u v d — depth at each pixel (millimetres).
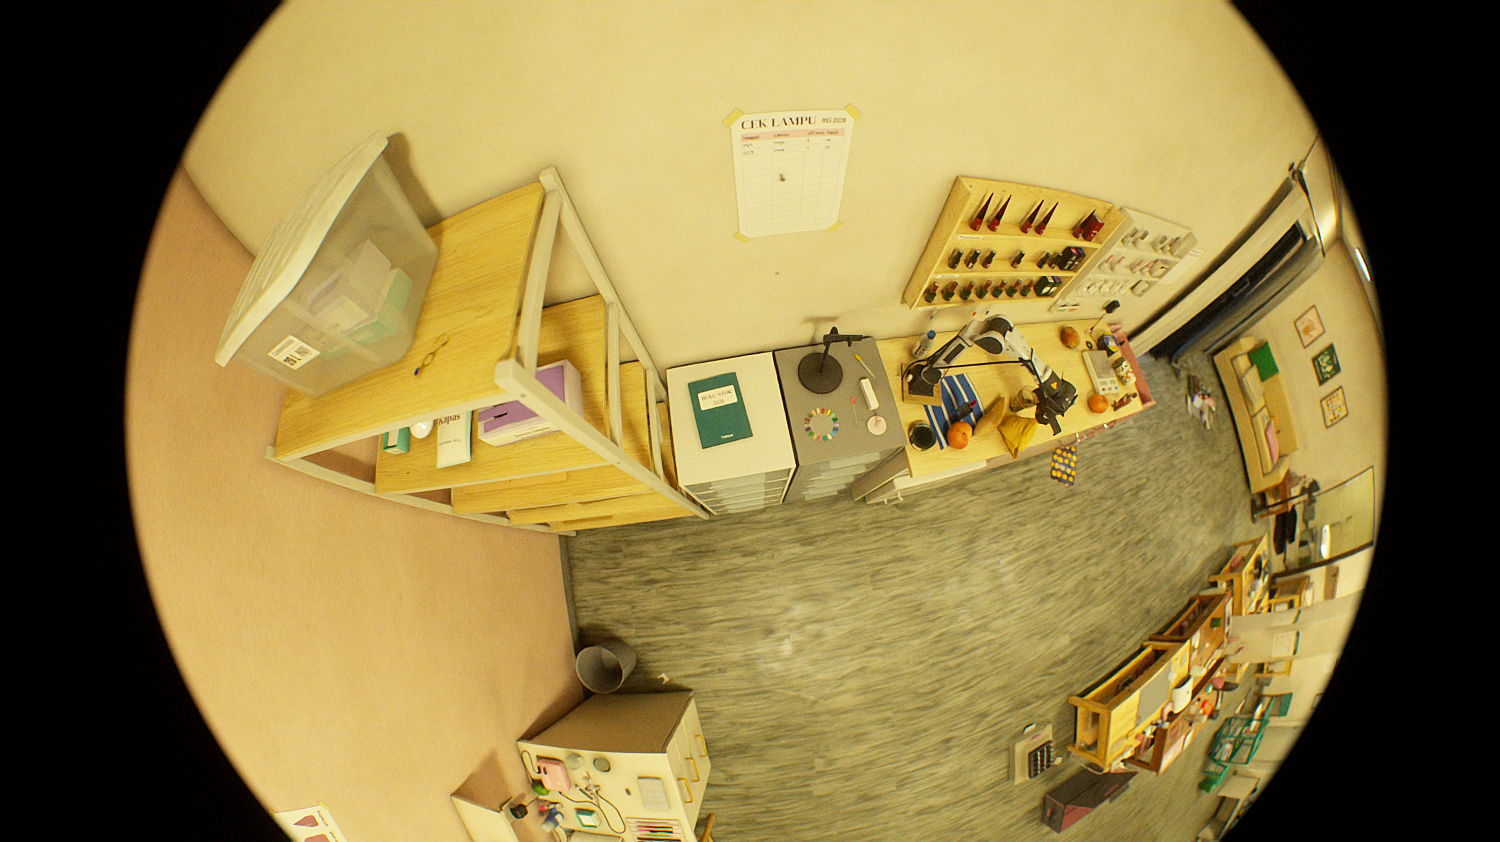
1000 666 1598
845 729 1537
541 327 808
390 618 631
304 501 451
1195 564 1620
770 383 1208
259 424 334
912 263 934
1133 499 1872
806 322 1144
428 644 736
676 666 1677
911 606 1761
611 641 1663
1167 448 1982
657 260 792
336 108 193
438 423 686
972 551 1843
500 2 210
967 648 1657
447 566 950
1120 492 1897
